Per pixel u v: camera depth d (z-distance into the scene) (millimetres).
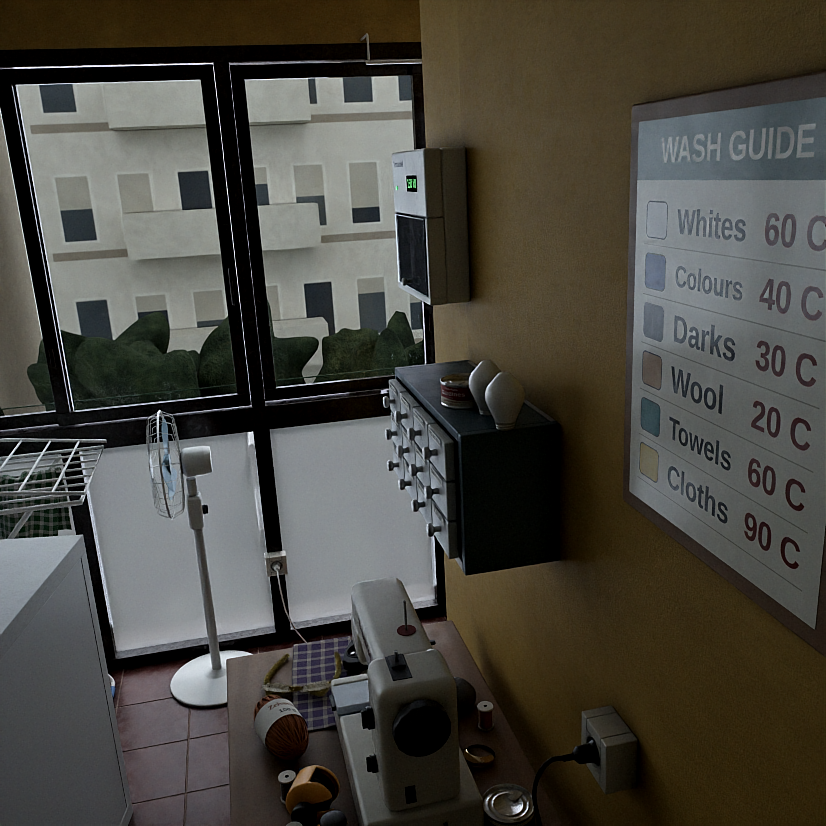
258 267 2921
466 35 1492
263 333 2987
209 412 2966
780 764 807
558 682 1405
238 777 1457
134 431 2918
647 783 1107
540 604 1450
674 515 928
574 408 1204
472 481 1256
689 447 880
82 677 2110
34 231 2691
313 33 2718
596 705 1251
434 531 1343
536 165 1240
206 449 2787
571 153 1115
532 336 1338
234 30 2660
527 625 1535
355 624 1504
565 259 1175
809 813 772
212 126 2731
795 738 779
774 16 695
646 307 936
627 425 1016
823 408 671
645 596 1050
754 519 781
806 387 689
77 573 2117
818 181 648
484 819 1304
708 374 829
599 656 1218
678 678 990
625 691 1142
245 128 2788
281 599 3233
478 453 1245
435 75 1718
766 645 808
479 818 1281
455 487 1280
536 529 1305
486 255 1523
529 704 1578
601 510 1152
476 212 1553
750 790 865
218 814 2397
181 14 2613
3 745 1686
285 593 3230
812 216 659
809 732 758
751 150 723
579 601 1270
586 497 1198
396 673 1241
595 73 1021
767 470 753
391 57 2794
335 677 1699
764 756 833
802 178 665
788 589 743
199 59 2659
